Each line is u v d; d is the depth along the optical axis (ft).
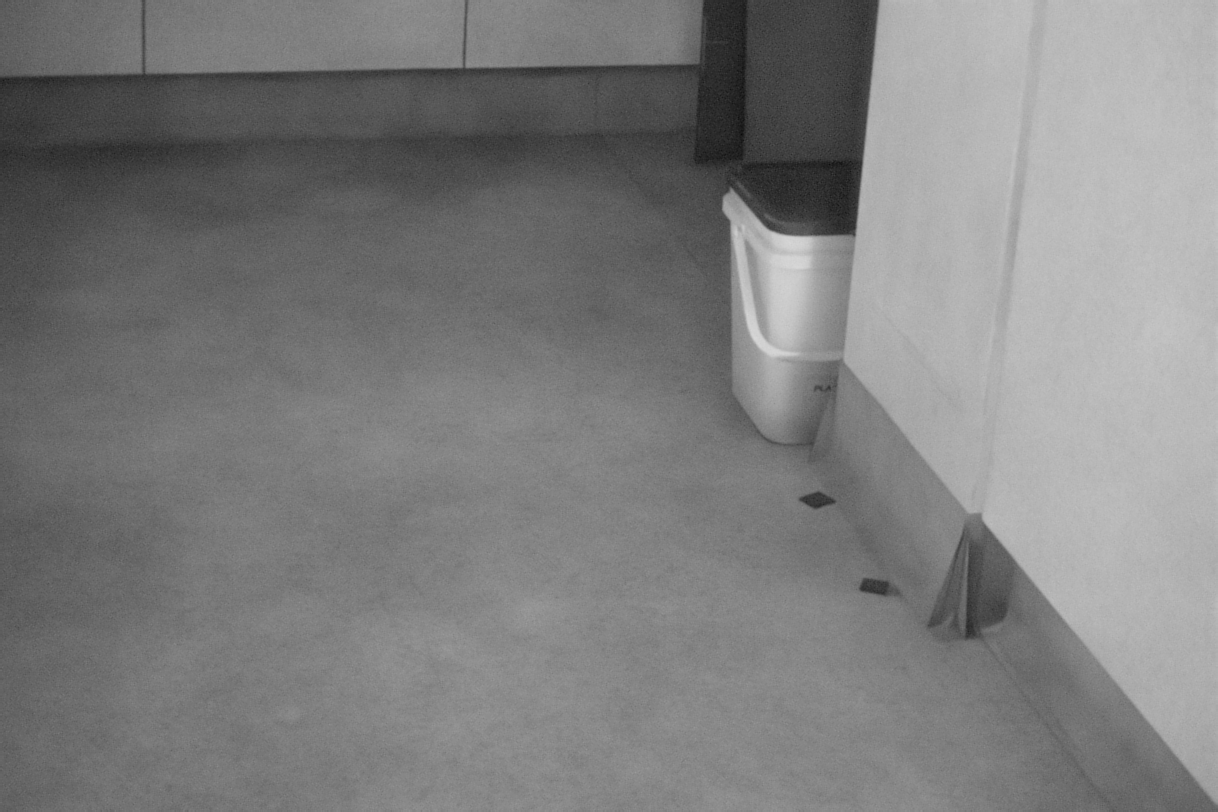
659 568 9.901
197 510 10.102
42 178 13.332
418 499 10.302
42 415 10.788
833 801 8.510
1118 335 8.308
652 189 13.721
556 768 8.591
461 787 8.454
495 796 8.418
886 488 10.217
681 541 10.113
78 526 9.922
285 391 11.148
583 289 12.398
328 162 13.802
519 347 11.726
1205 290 7.730
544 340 11.815
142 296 12.000
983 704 9.128
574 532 10.127
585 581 9.772
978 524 9.465
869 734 8.902
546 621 9.479
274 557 9.794
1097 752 8.857
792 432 10.921
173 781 8.380
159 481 10.307
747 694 9.096
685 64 14.526
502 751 8.666
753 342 10.964
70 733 8.599
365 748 8.631
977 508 9.449
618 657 9.275
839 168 11.157
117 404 10.929
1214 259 7.666
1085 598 8.639
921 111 9.700
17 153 13.651
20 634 9.162
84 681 8.903
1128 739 8.719
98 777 8.373
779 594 9.771
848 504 10.473
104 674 8.953
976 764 8.767
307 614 9.418
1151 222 8.046
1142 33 8.038
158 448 10.574
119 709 8.754
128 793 8.301
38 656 9.034
